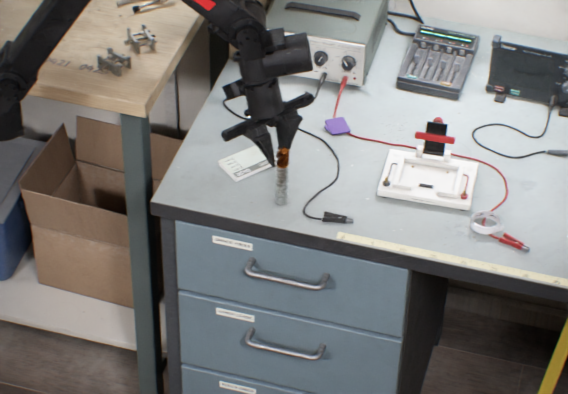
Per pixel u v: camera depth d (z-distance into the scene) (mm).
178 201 2393
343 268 2383
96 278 3020
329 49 2594
